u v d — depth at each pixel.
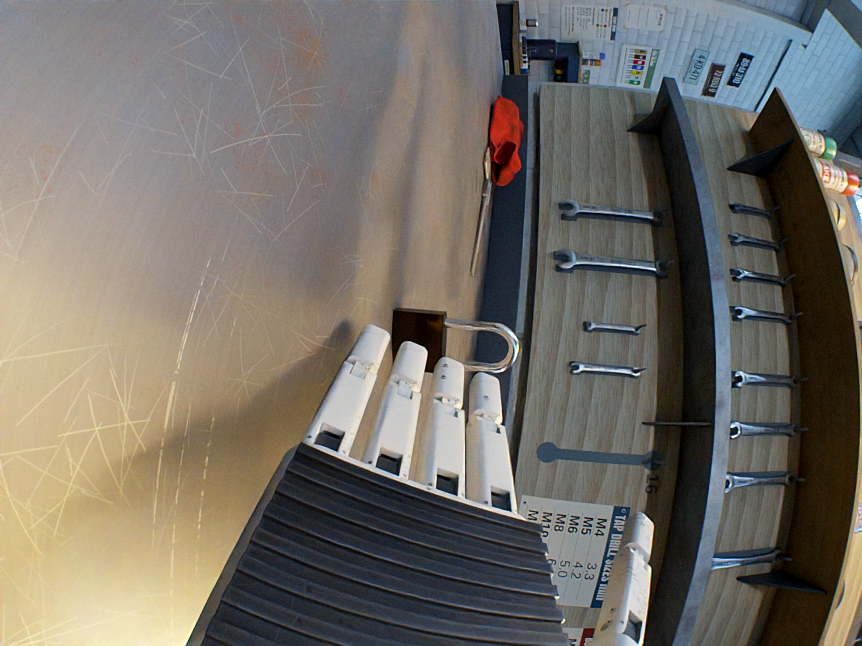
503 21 1.912
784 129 0.518
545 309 0.674
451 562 0.072
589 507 0.550
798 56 1.439
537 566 0.078
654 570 0.482
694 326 0.548
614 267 0.665
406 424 0.126
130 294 0.067
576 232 0.705
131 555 0.061
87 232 0.054
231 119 0.089
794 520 0.415
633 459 0.556
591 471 0.569
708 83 2.112
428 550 0.073
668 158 0.669
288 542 0.059
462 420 0.142
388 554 0.067
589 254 0.663
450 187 0.365
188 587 0.077
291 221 0.126
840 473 0.331
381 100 0.184
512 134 0.654
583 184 0.733
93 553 0.051
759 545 0.433
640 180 0.706
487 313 0.701
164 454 0.077
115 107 0.053
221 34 0.075
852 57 1.109
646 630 0.435
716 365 0.456
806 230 0.493
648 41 1.984
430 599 0.060
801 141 0.466
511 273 0.714
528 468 0.596
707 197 0.533
